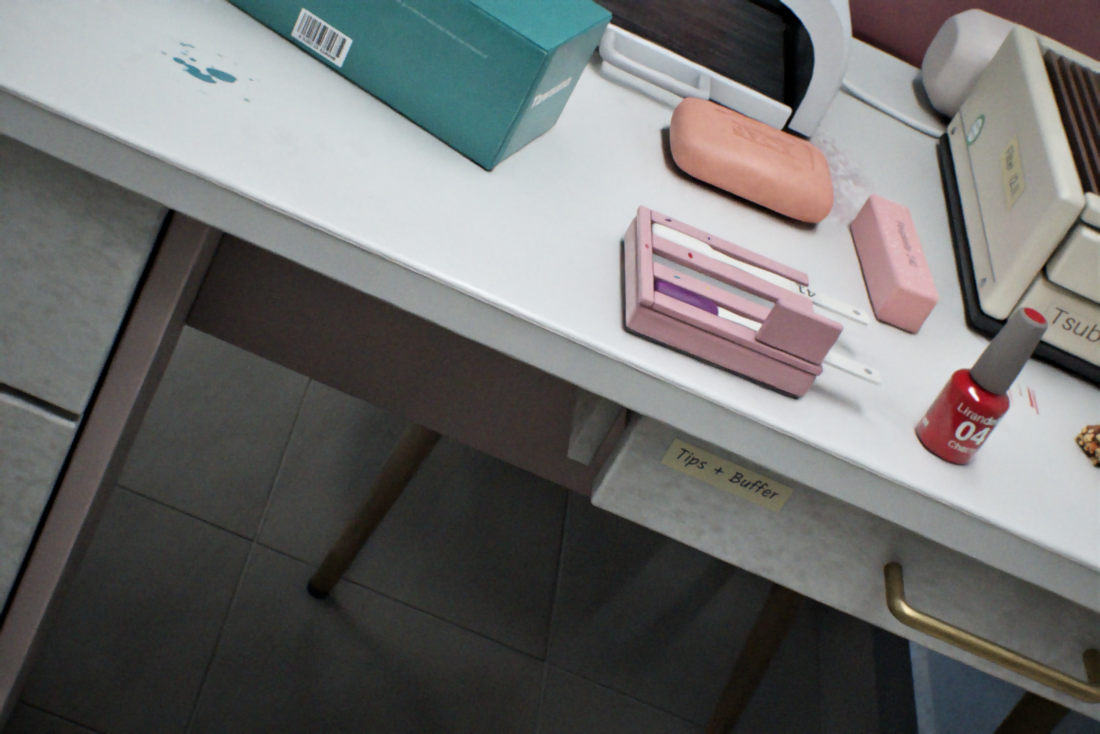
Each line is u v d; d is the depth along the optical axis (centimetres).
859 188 116.6
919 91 133.5
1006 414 102.0
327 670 180.1
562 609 201.4
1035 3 183.8
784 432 91.8
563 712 189.3
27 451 98.4
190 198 88.2
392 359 144.6
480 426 146.9
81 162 87.8
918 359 102.6
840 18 113.8
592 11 101.0
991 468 96.9
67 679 166.1
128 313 130.3
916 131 127.6
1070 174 105.2
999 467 97.3
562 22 98.3
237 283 142.4
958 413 94.1
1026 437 101.0
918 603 98.3
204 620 178.4
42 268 92.8
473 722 182.9
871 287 105.8
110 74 90.4
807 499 95.7
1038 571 94.6
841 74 115.7
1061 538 94.4
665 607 208.9
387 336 143.6
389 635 187.3
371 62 98.8
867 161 120.3
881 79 132.2
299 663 179.2
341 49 99.2
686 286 93.3
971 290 109.6
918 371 101.6
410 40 97.5
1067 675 95.8
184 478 192.3
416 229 91.3
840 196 114.5
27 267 92.9
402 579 194.4
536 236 95.5
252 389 207.8
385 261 89.0
